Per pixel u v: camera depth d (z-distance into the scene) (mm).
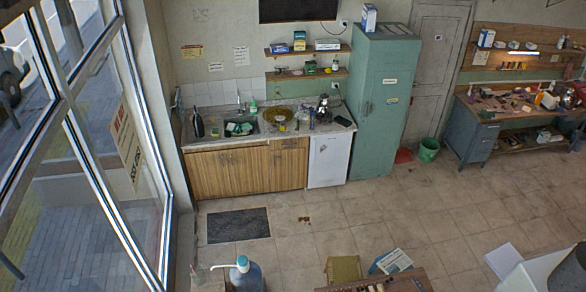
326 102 3502
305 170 3781
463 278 3104
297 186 3924
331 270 2925
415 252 3369
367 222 3685
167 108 2923
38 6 1145
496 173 4240
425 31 3483
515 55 3863
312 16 3105
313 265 3287
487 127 3800
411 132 4407
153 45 2537
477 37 3623
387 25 3249
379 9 3287
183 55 3273
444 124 4460
